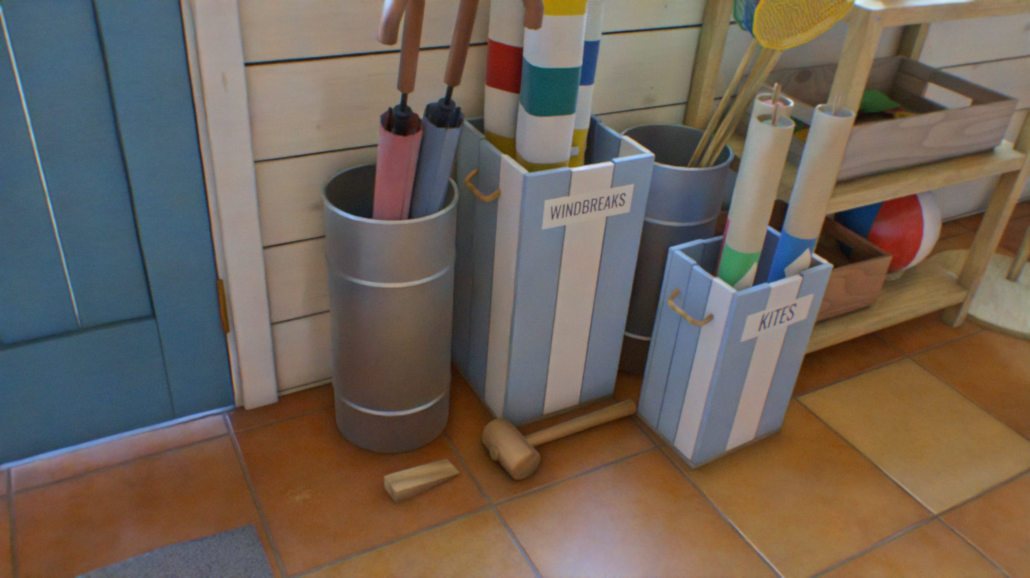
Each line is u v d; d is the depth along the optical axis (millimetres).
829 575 1287
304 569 1223
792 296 1344
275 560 1233
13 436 1320
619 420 1550
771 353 1398
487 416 1532
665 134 1600
